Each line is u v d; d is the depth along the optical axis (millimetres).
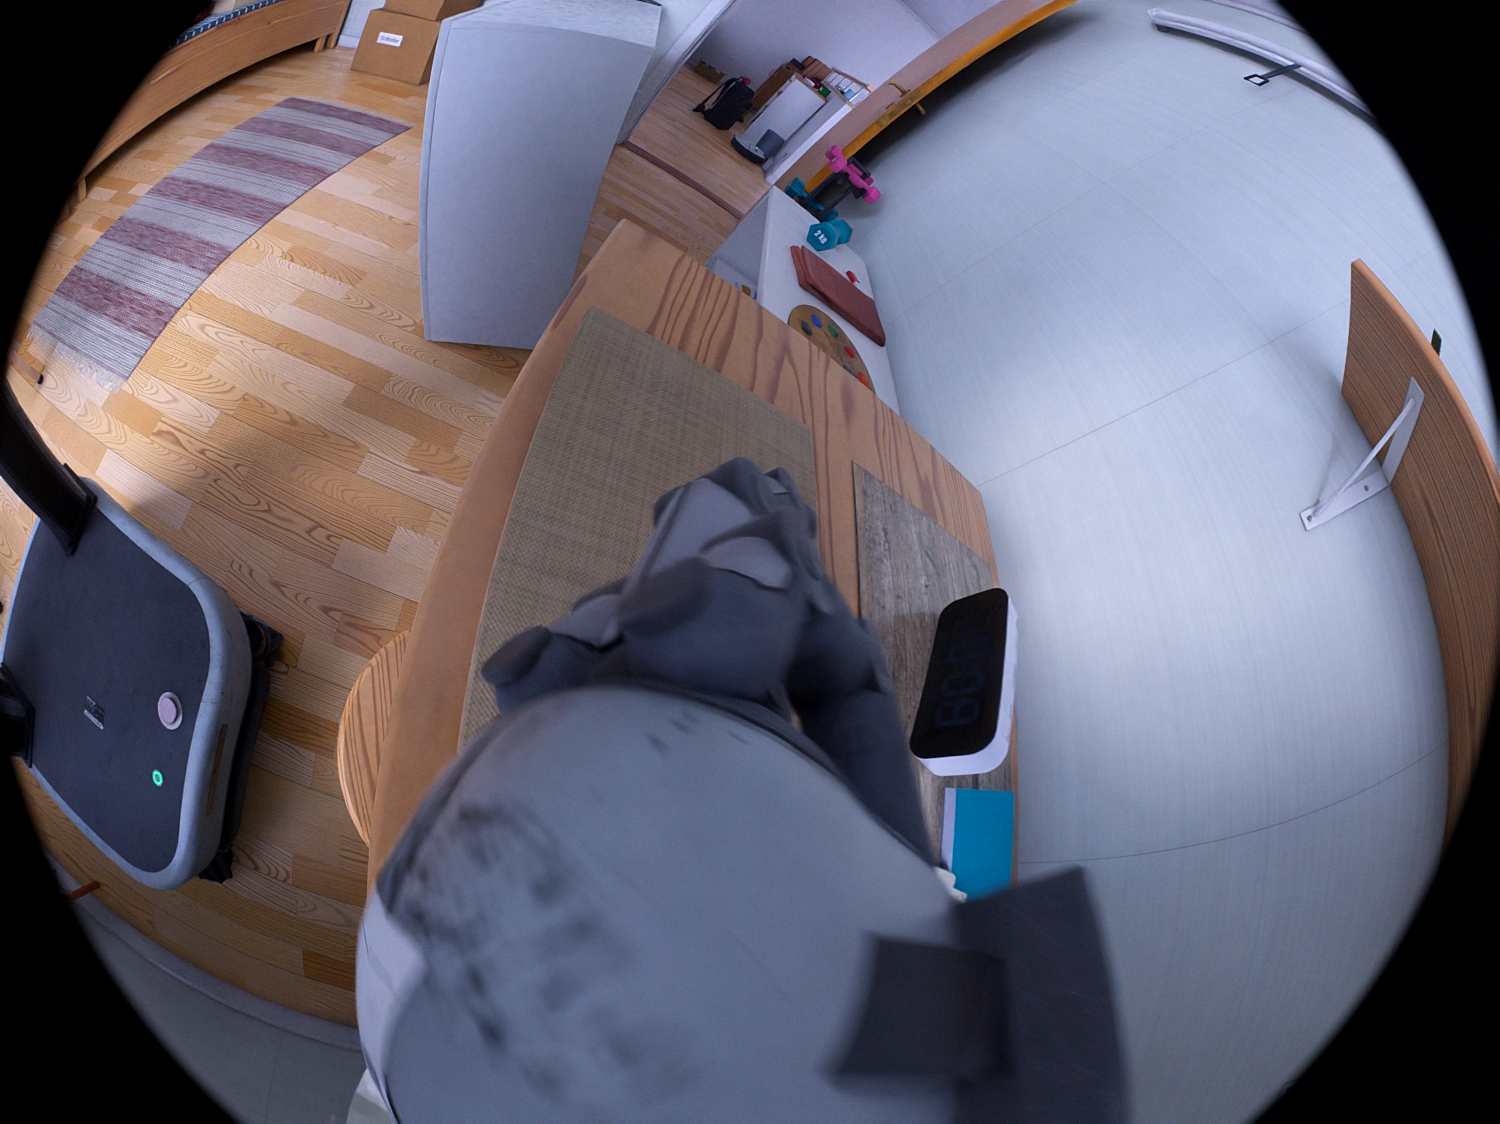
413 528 753
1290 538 243
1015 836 387
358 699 299
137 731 164
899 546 388
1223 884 187
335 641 591
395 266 834
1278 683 223
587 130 517
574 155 558
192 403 427
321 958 328
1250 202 250
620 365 232
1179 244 386
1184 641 334
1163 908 229
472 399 912
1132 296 464
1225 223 304
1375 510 138
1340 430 183
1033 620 503
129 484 294
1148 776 316
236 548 486
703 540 65
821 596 61
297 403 621
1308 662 197
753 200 2384
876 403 468
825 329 731
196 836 188
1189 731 296
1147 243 439
